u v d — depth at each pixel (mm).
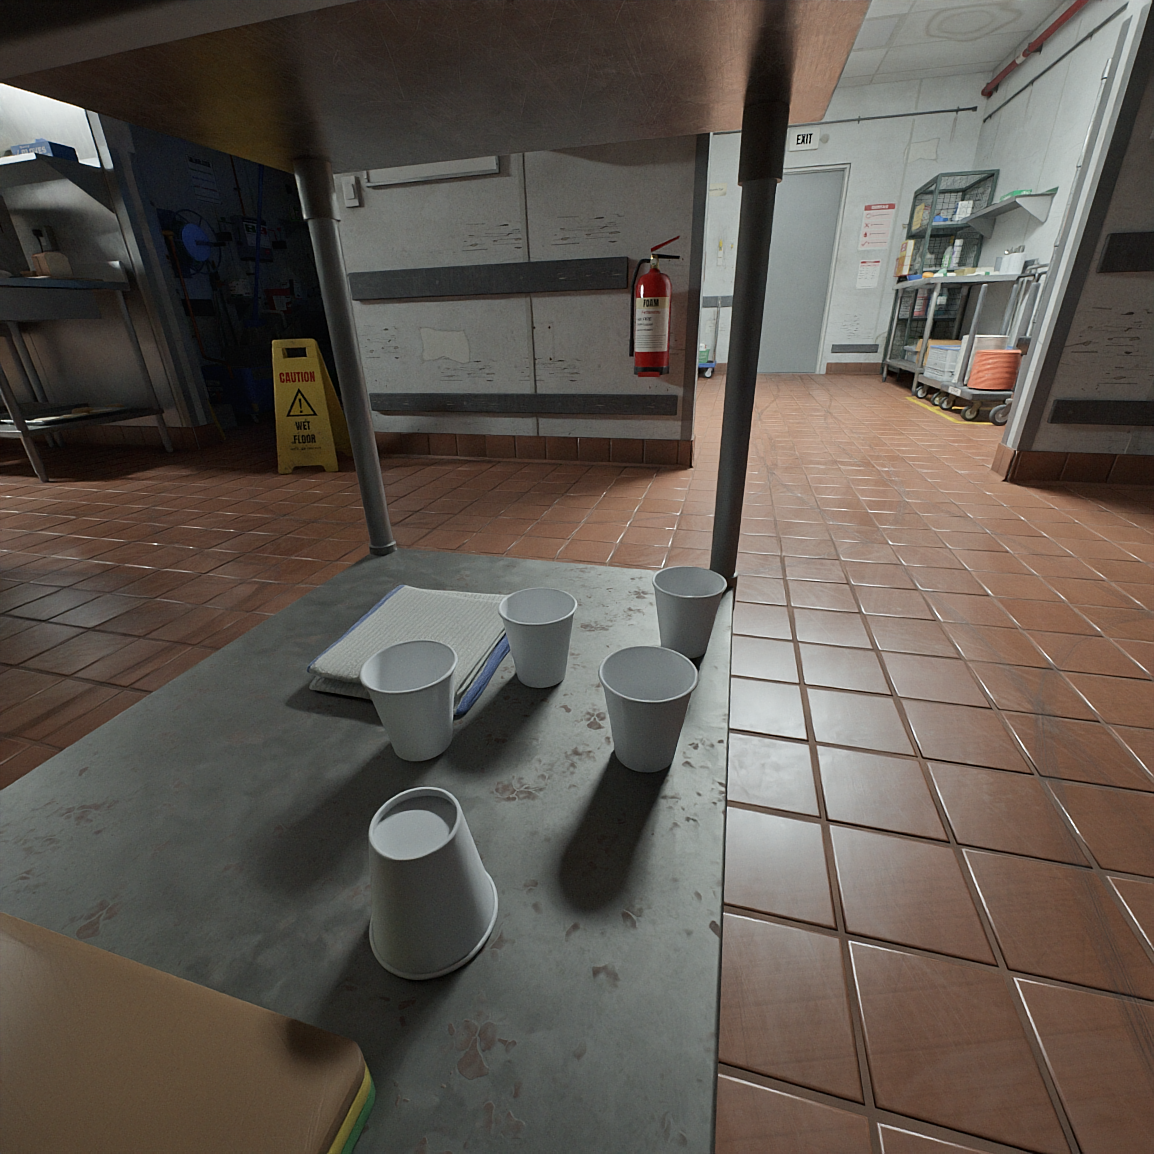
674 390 2443
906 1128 467
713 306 6552
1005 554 1573
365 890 409
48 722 992
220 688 645
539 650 599
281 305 4732
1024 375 2176
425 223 2425
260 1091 270
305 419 2619
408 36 441
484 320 2535
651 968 354
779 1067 508
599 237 2269
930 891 661
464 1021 329
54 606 1419
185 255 3898
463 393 2692
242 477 2628
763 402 4470
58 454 3271
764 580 1456
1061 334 1998
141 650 1211
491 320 2526
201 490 2429
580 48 469
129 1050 286
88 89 512
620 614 784
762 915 642
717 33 450
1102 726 913
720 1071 508
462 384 2692
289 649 720
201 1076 275
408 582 899
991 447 2820
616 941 371
